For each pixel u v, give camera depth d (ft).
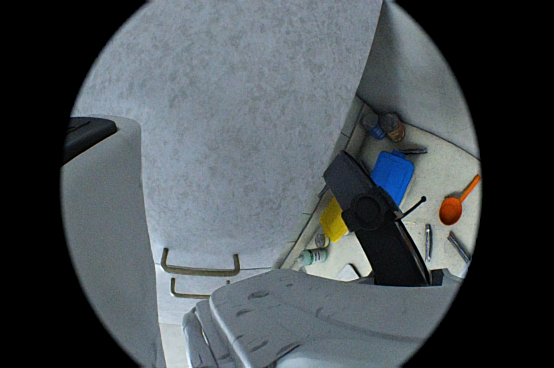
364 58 0.344
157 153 0.322
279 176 0.490
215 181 0.425
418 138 1.110
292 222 0.633
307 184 0.548
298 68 0.328
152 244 0.457
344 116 0.447
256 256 0.686
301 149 0.464
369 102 1.500
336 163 0.371
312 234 2.624
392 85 0.836
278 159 0.457
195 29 0.202
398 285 0.177
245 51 0.271
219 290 0.232
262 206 0.532
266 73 0.316
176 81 0.255
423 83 0.518
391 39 0.411
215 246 0.565
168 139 0.317
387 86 0.905
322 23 0.262
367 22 0.265
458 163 0.651
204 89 0.291
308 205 2.213
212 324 0.172
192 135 0.337
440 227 0.799
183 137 0.331
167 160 0.342
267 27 0.248
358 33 0.289
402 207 1.272
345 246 1.964
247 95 0.333
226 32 0.231
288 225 0.635
